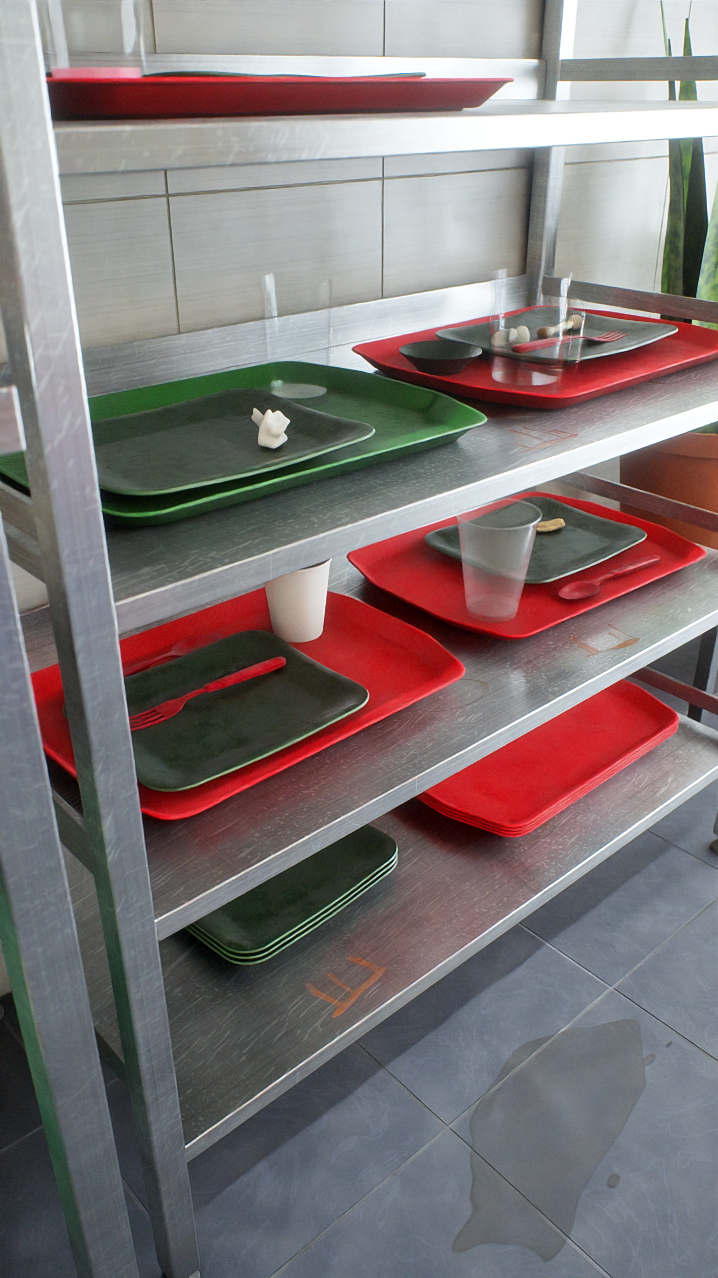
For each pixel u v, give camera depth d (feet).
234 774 2.969
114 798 2.227
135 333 3.532
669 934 4.499
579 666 3.541
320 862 3.819
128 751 2.206
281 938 3.434
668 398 3.382
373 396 3.343
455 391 3.388
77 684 2.073
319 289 3.986
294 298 3.922
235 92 2.073
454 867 3.909
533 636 3.735
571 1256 3.266
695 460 4.865
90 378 3.427
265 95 2.123
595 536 4.449
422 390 3.227
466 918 3.670
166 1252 3.014
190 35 3.283
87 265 3.331
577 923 4.560
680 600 3.989
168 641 3.656
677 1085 3.821
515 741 4.547
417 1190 3.463
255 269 3.760
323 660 3.555
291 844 2.719
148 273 3.483
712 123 2.796
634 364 3.728
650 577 4.140
